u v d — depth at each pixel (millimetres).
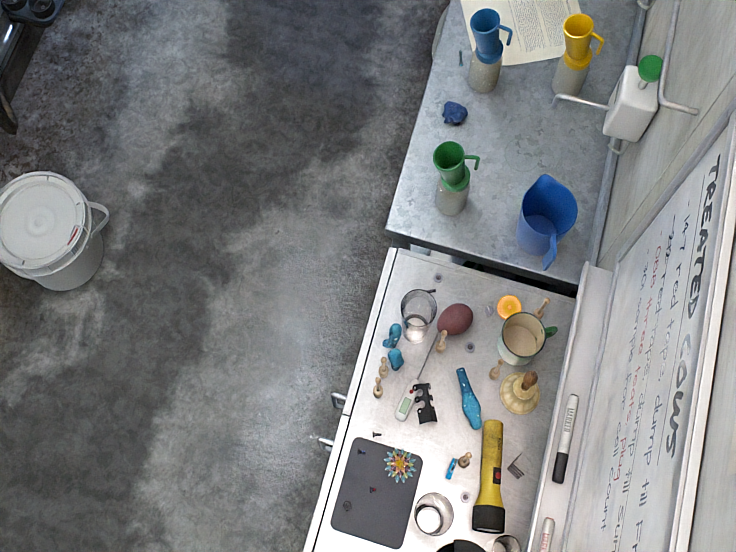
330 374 2601
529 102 1877
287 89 2921
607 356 1307
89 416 2563
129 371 2606
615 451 1107
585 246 1768
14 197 2529
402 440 1641
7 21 2729
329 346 2630
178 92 2919
